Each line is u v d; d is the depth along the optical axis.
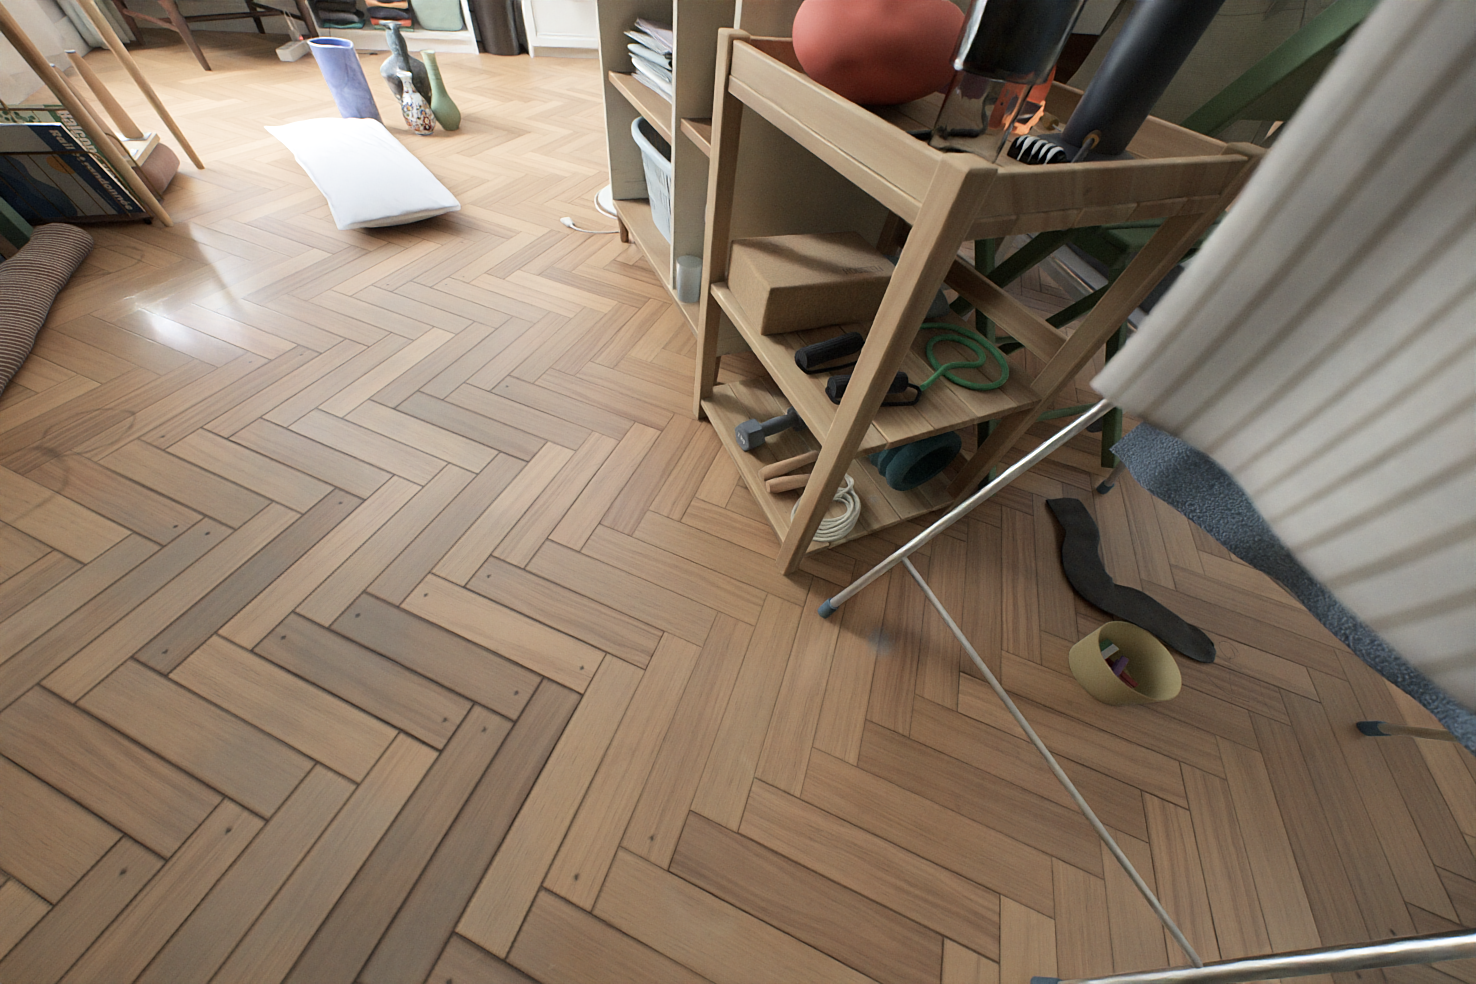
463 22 2.688
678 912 0.513
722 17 0.746
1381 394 0.122
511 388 0.994
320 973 0.459
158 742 0.559
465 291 1.196
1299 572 0.384
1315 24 0.426
